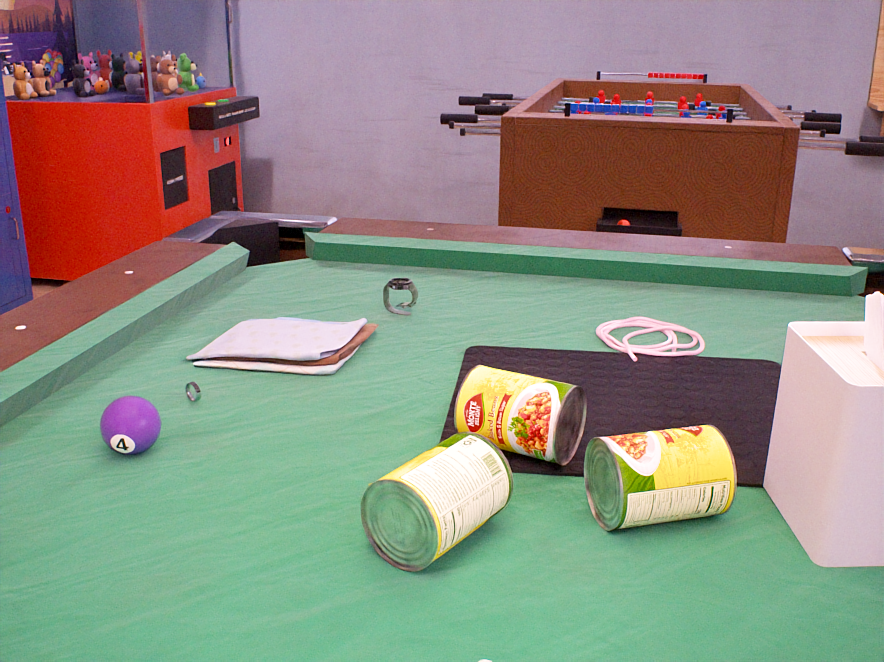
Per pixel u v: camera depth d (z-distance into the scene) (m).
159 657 0.596
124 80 4.105
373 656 0.600
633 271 1.408
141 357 1.107
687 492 0.722
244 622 0.632
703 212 2.372
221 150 4.215
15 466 0.842
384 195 4.553
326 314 1.264
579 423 0.865
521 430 0.820
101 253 3.846
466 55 4.240
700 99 3.436
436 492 0.671
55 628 0.622
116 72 4.094
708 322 1.241
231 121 4.024
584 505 0.784
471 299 1.331
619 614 0.643
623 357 1.105
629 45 4.066
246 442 0.894
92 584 0.671
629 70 4.101
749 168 2.310
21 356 0.998
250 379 1.044
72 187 3.774
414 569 0.687
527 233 1.548
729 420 0.937
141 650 0.602
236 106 4.059
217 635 0.618
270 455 0.868
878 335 0.700
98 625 0.626
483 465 0.715
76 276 3.912
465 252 1.452
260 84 4.506
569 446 0.851
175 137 3.791
